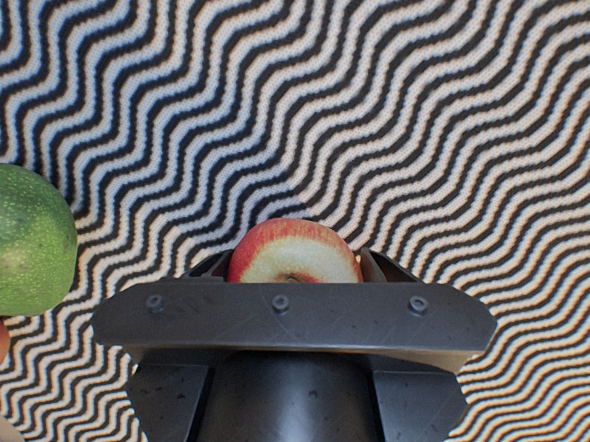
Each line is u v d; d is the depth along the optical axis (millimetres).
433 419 75
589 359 207
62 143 172
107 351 227
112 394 243
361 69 151
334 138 163
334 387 73
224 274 137
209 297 77
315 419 65
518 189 168
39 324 221
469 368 215
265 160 170
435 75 150
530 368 212
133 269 200
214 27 148
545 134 157
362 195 174
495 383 218
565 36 142
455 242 181
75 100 163
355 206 176
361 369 87
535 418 228
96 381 239
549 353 206
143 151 171
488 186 168
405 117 158
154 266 198
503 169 165
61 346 227
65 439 266
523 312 196
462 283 191
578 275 185
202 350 85
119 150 172
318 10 143
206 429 71
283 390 69
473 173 166
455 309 68
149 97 161
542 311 195
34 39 154
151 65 155
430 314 68
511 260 183
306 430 62
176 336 67
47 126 169
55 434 264
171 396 85
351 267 131
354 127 161
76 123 168
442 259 186
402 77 151
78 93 162
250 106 160
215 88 158
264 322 69
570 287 188
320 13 143
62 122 168
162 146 170
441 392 80
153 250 194
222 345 65
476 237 179
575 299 191
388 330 65
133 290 81
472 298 71
